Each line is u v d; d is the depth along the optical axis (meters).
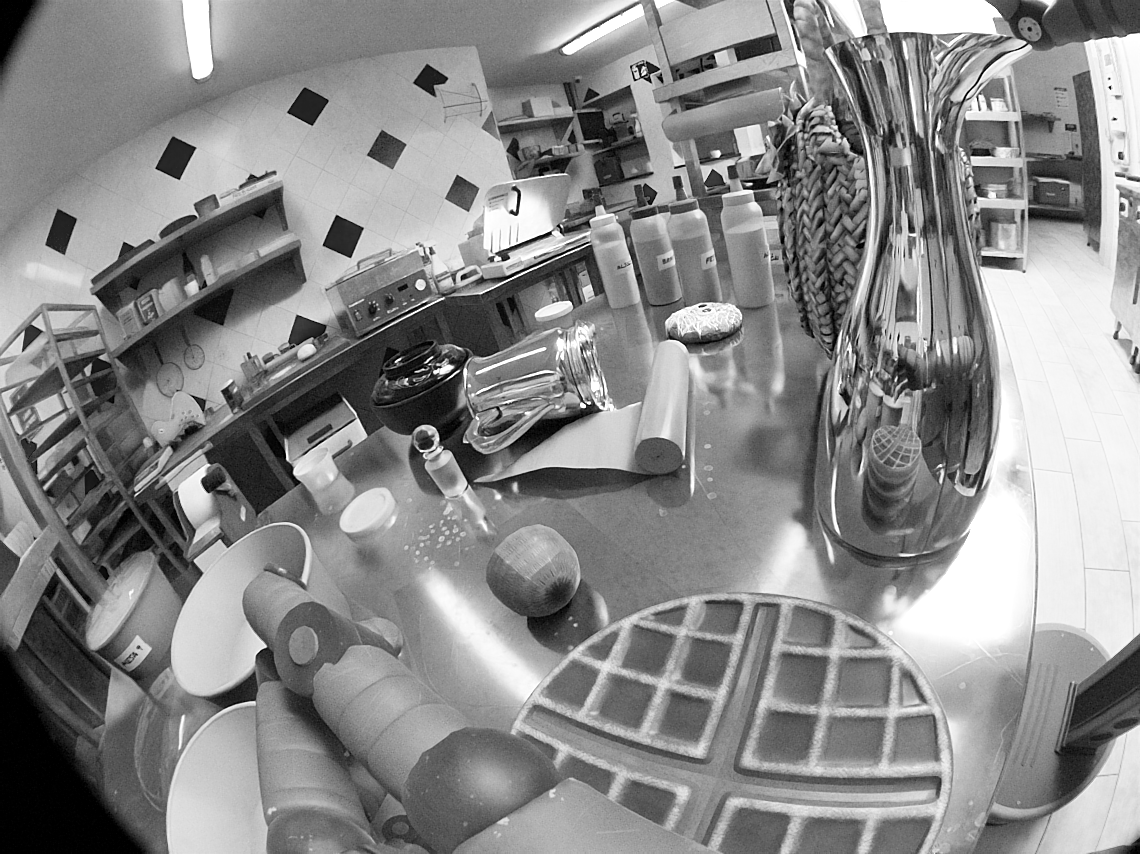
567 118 3.725
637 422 0.367
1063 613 0.488
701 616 0.154
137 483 0.625
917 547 0.166
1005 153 1.920
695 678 0.127
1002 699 0.080
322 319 1.802
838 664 0.112
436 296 1.792
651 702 0.120
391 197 2.022
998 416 0.138
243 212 1.266
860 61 0.110
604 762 0.098
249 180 1.228
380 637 0.051
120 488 0.558
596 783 0.091
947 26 1.900
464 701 0.155
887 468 0.159
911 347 0.142
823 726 0.092
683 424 0.313
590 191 4.337
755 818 0.068
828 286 0.249
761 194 0.889
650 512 0.270
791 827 0.060
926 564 0.165
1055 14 0.162
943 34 0.085
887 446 0.157
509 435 0.334
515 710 0.150
